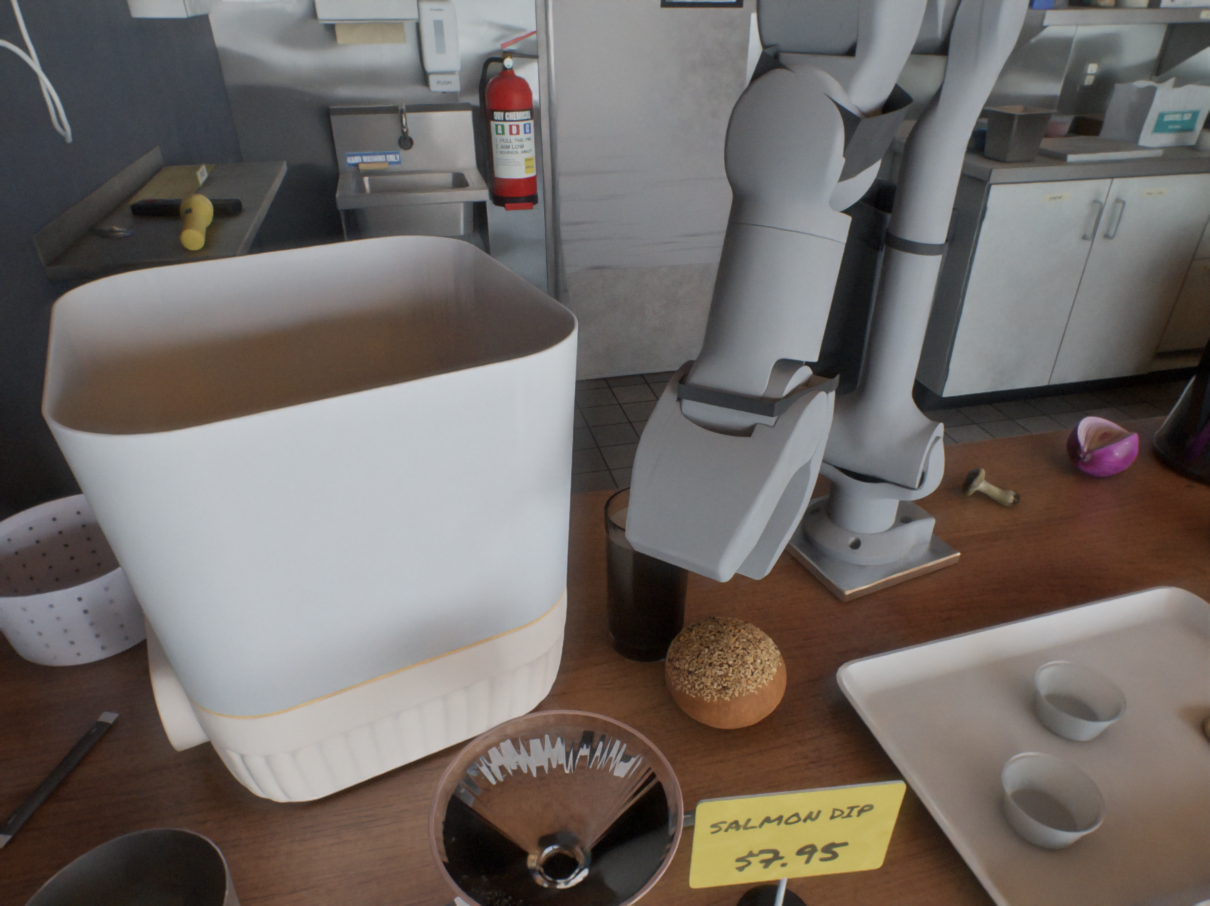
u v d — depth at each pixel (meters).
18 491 0.921
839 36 0.391
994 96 2.975
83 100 1.273
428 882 0.501
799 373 0.442
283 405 0.653
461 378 0.418
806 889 0.497
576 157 2.774
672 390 0.458
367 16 2.289
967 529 0.826
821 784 0.563
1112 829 0.528
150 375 0.590
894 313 0.662
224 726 0.479
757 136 0.405
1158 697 0.626
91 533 0.737
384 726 0.524
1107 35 2.959
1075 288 2.804
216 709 0.471
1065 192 2.593
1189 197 2.721
